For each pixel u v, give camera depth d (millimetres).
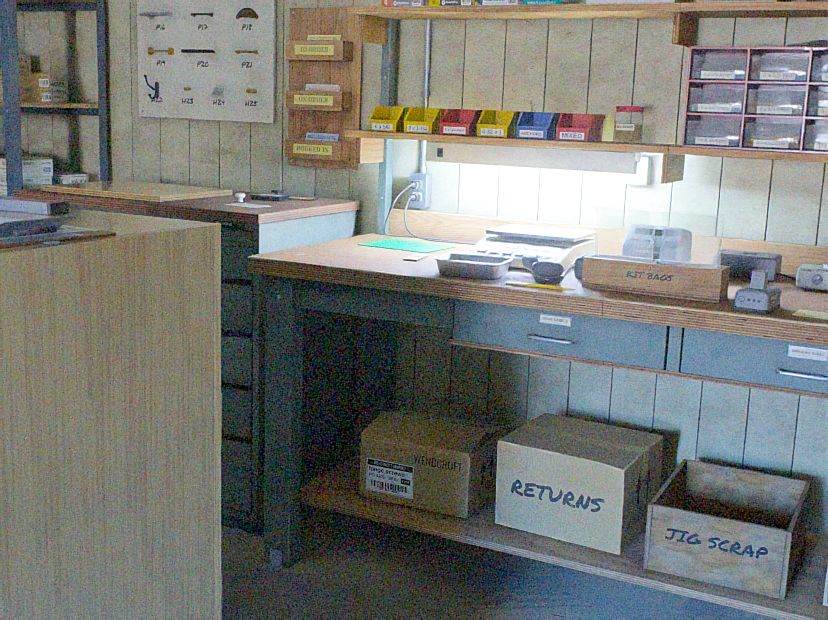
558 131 2916
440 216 3317
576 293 2453
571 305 2441
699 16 2832
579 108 3108
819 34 2777
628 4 2757
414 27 3314
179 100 3762
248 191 3710
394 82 3333
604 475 2688
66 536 1335
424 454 2923
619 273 2490
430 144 3131
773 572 2484
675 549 2583
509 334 2575
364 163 3474
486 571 3037
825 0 2572
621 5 2766
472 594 2891
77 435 1331
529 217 3235
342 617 2737
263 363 3101
